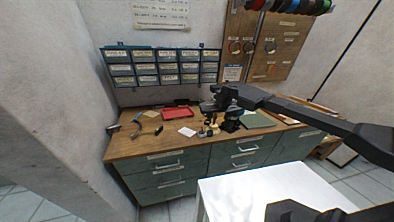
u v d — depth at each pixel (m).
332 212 0.320
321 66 1.266
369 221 0.223
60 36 0.463
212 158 0.786
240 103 0.306
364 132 0.188
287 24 0.909
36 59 0.351
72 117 0.452
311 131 0.900
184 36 0.816
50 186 0.433
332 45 1.146
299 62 1.169
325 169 1.386
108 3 0.645
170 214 1.002
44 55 0.379
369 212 0.238
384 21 0.992
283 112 0.261
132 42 0.767
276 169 0.565
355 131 0.194
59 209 1.024
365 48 1.101
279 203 0.436
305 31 0.976
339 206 0.437
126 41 0.757
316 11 0.802
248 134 0.709
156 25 0.742
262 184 0.503
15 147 0.319
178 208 1.040
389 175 1.330
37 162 0.362
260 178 0.526
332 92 1.356
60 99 0.412
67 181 0.439
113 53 0.644
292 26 0.928
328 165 1.433
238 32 0.860
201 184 0.500
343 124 0.213
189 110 0.949
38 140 0.323
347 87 1.243
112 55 0.648
